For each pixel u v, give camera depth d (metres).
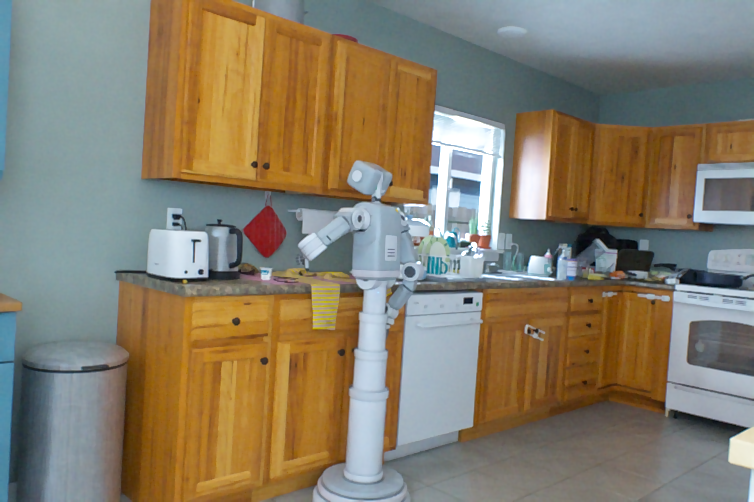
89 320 2.632
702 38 3.821
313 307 2.612
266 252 3.172
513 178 4.611
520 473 3.144
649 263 5.030
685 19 3.526
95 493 2.276
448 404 3.326
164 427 2.362
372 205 2.479
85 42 2.547
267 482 2.564
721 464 3.472
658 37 3.856
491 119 4.414
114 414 2.327
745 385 3.976
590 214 4.830
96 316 2.651
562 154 4.483
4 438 2.047
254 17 2.700
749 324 3.968
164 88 2.594
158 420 2.399
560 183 4.491
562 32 3.880
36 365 2.198
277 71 2.806
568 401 4.196
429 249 3.526
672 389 4.299
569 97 5.095
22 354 2.466
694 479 3.215
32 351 2.271
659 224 4.732
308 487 2.809
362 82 3.152
